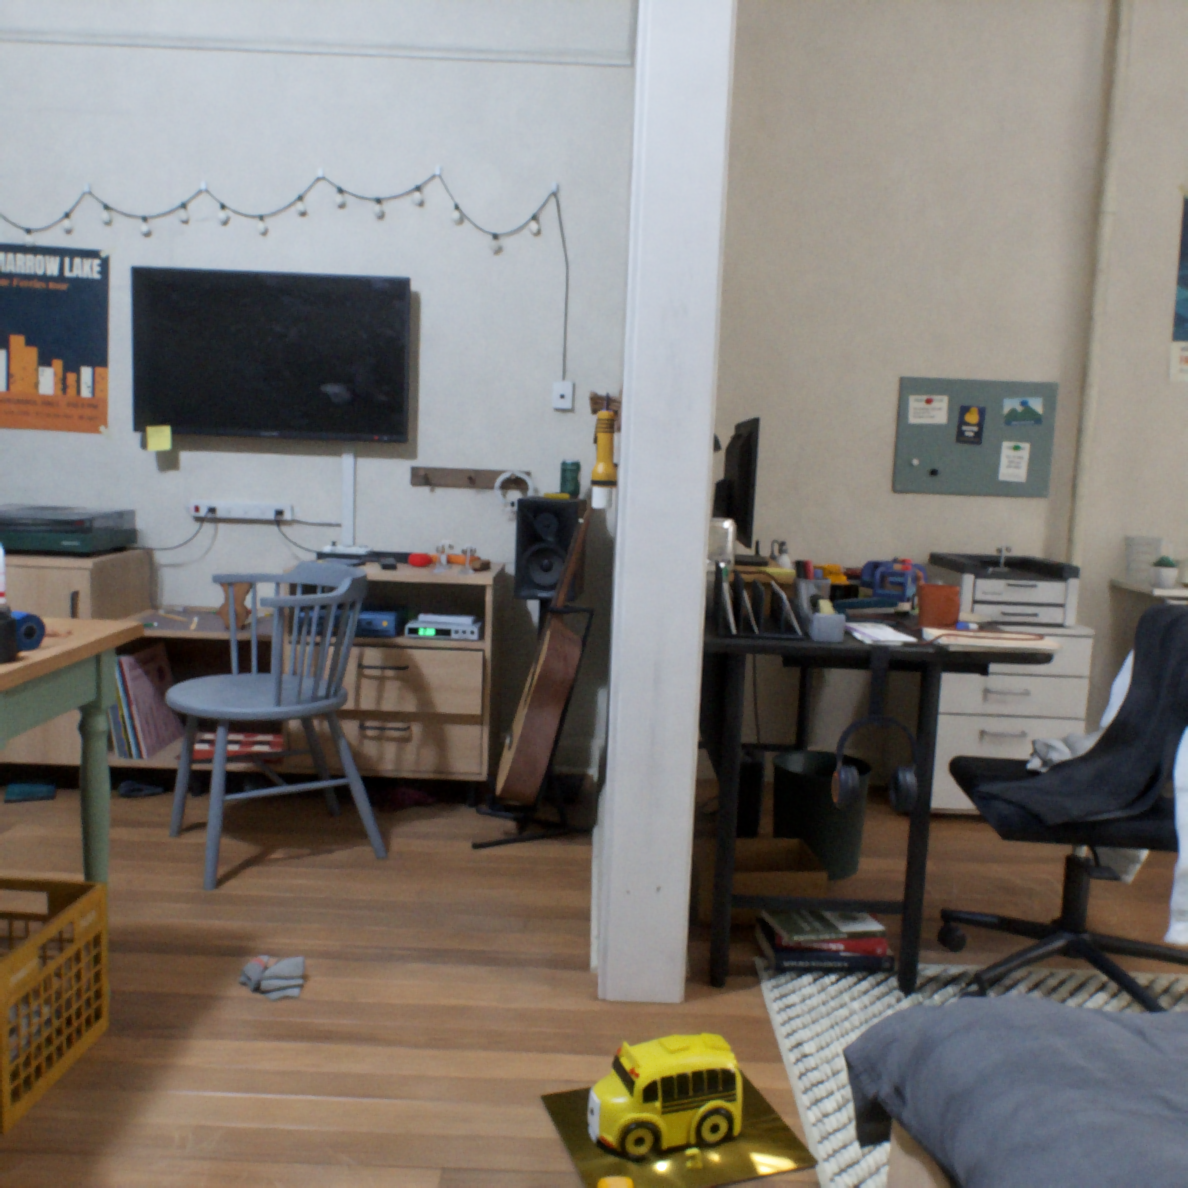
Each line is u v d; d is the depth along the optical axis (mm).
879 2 3483
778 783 2930
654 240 2008
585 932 2509
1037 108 3521
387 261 3588
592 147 3541
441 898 2668
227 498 3687
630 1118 1686
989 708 3340
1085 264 3581
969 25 3490
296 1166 1654
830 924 2395
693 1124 1715
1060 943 2260
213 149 3546
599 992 2197
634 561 2082
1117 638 3734
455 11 3491
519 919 2565
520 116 3530
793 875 2582
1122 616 3725
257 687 2907
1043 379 3627
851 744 3784
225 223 3575
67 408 3650
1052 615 3315
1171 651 2193
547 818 3288
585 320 3609
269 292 3515
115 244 3585
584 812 3358
